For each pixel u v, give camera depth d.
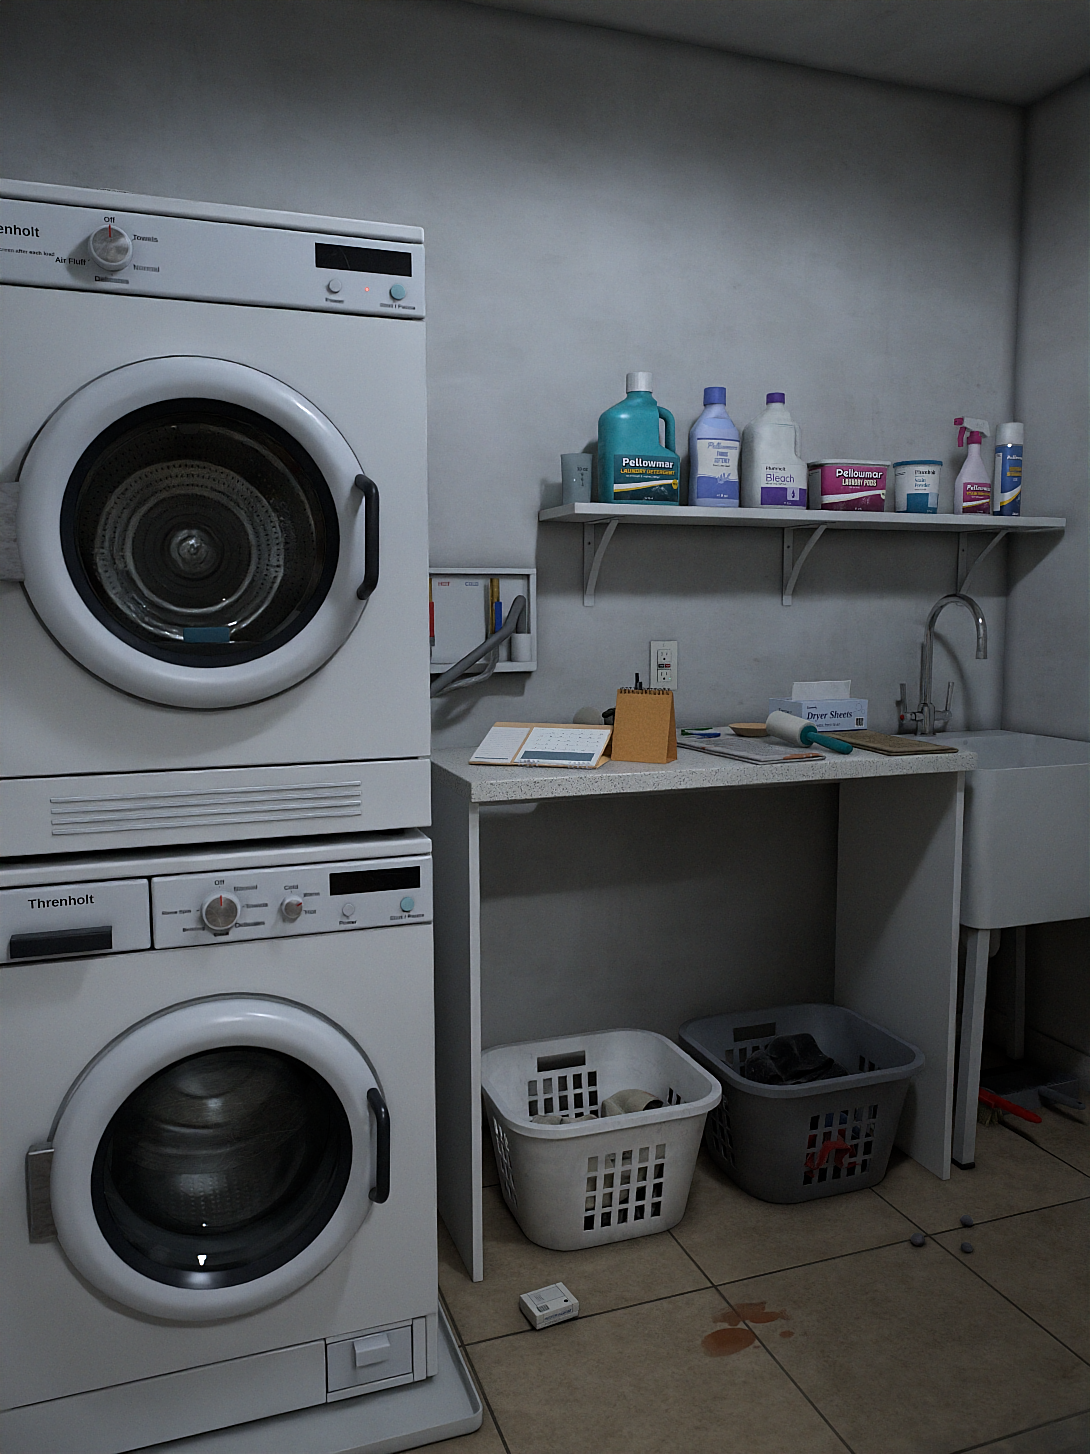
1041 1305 1.881
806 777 2.047
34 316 1.357
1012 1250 2.041
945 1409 1.638
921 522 2.531
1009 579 2.896
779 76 2.545
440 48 2.280
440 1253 2.035
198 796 1.479
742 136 2.528
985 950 2.297
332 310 1.476
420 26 2.262
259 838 1.514
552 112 2.373
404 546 1.540
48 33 2.038
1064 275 2.687
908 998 2.374
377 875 1.567
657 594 2.566
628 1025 2.648
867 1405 1.647
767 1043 2.514
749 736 2.438
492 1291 1.922
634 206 2.456
